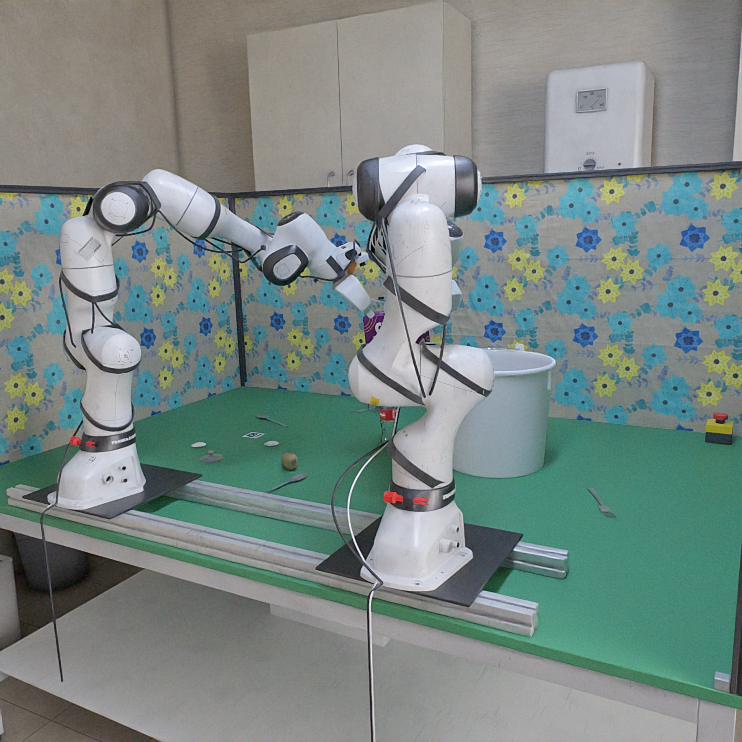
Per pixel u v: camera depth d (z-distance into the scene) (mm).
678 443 2051
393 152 2836
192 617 2220
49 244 2130
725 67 2544
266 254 1716
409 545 1206
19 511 1705
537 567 1317
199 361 2740
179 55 3624
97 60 3245
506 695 1809
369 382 1223
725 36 2526
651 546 1417
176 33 3606
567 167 2553
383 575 1219
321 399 2704
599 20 2702
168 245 2555
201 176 3705
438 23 2656
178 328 2628
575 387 2309
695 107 2611
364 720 1734
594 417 2297
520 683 1854
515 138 2930
